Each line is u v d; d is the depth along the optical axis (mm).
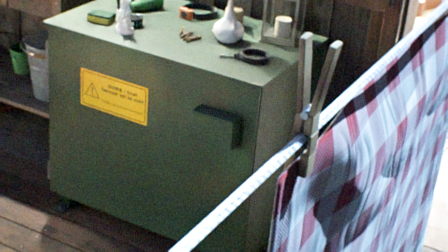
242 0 3425
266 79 2763
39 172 3680
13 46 3945
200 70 2807
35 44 3579
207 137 2837
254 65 2863
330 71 403
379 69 512
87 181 3285
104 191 3260
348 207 541
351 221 563
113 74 3018
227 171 2927
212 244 3087
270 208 3174
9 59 4076
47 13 3375
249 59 2866
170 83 2907
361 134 522
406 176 679
